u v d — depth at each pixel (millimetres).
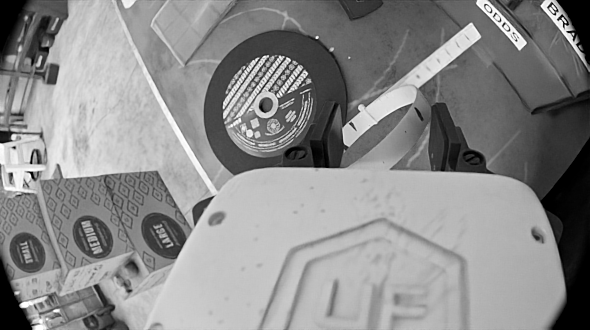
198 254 61
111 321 2058
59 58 2543
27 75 2606
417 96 128
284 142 339
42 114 2778
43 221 851
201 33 387
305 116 329
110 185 1263
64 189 971
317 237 58
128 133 1795
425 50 280
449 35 267
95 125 2010
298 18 337
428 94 282
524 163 238
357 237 56
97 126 1993
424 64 169
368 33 304
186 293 52
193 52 397
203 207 106
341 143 149
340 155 146
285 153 113
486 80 254
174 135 1603
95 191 1139
